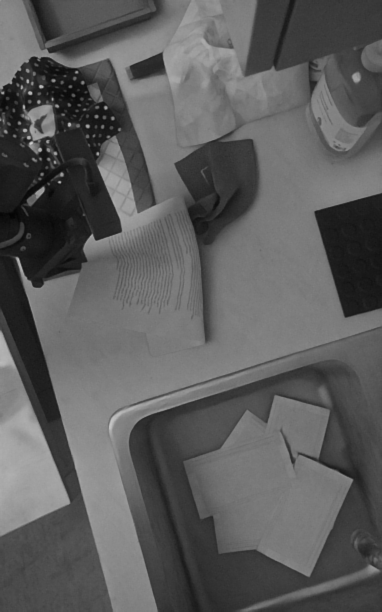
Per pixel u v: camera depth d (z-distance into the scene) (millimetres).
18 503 887
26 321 1430
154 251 814
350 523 976
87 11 882
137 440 889
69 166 585
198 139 858
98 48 880
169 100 872
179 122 863
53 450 916
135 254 789
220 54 800
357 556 971
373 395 830
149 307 772
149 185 857
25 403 901
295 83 829
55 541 1693
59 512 1700
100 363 836
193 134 859
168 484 978
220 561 970
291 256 850
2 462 893
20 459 893
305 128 868
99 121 836
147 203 855
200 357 836
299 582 967
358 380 838
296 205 857
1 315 953
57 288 846
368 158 864
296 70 815
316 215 852
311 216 856
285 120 869
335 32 320
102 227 568
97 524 815
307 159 864
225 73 817
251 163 849
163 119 870
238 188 853
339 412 975
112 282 747
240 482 964
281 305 843
